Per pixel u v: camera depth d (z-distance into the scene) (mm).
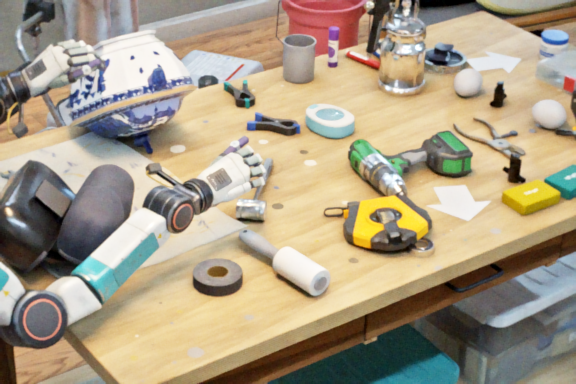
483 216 2615
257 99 3051
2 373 2956
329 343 2446
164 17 5420
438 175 2756
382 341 2989
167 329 2263
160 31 5419
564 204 2663
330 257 2472
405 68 3045
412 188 2706
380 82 3101
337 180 2728
